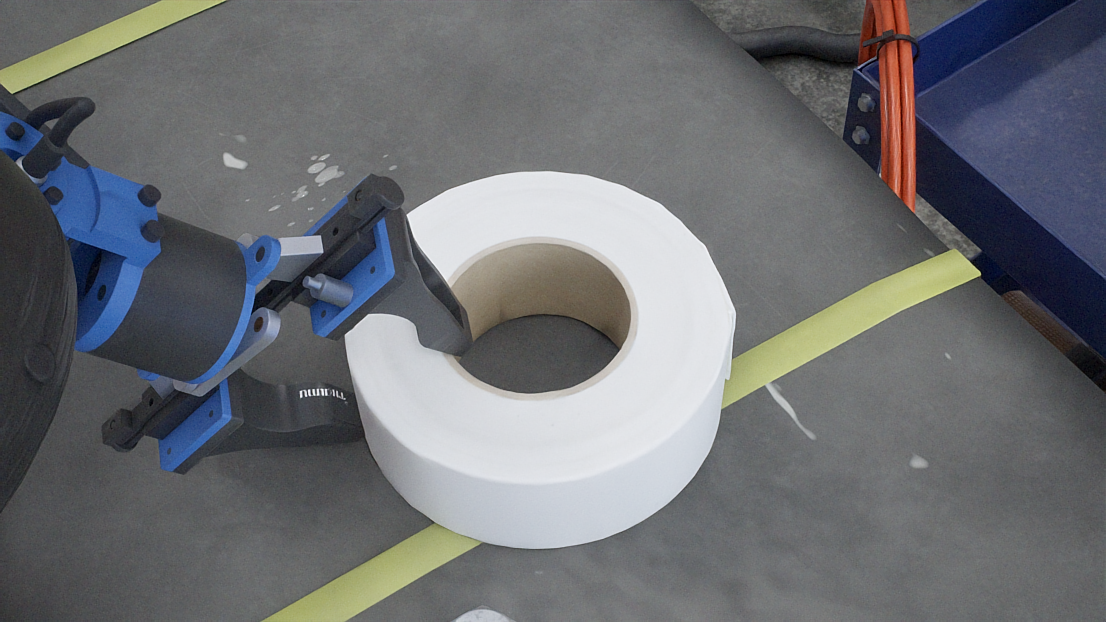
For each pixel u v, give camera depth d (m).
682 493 0.691
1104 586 0.662
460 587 0.667
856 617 0.658
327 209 0.787
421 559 0.676
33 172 0.541
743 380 0.725
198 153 0.807
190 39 0.859
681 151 0.804
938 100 1.007
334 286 0.597
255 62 0.843
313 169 0.801
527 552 0.676
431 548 0.679
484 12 0.865
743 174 0.794
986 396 0.720
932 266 0.770
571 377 0.727
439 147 0.810
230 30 0.861
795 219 0.778
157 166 0.803
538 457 0.638
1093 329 0.891
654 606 0.660
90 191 0.566
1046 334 1.156
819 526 0.682
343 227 0.601
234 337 0.603
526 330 0.742
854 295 0.753
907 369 0.729
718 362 0.664
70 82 0.846
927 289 0.759
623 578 0.667
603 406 0.651
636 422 0.646
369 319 0.680
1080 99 1.006
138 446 0.712
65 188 0.555
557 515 0.654
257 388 0.685
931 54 0.988
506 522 0.659
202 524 0.689
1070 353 1.130
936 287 0.761
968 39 1.004
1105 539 0.675
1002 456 0.701
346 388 0.727
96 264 0.602
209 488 0.699
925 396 0.720
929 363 0.731
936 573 0.669
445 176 0.799
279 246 0.603
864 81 0.950
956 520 0.683
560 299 0.733
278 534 0.686
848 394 0.721
